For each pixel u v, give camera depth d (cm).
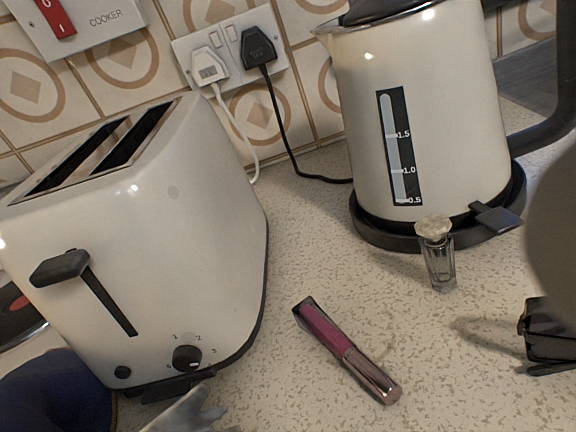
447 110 33.5
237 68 58.6
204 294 32.0
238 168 46.1
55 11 53.1
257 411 31.8
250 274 38.5
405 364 30.8
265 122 66.0
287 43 60.2
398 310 35.1
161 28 58.0
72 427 36.8
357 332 34.7
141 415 35.4
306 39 60.2
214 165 38.0
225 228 35.6
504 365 28.4
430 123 34.0
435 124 34.0
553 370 26.0
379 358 32.0
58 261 26.9
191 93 44.6
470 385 28.0
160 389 35.0
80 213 27.8
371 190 40.3
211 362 34.8
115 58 59.5
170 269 30.0
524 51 63.0
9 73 59.7
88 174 31.1
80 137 44.5
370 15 31.4
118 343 33.3
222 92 60.2
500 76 64.6
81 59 59.3
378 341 33.2
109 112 63.3
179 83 61.9
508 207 37.9
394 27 31.2
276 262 46.6
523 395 26.5
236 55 57.7
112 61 59.7
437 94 32.9
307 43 60.5
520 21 61.6
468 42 32.2
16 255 29.2
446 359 30.1
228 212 37.5
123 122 43.1
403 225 39.8
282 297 41.4
